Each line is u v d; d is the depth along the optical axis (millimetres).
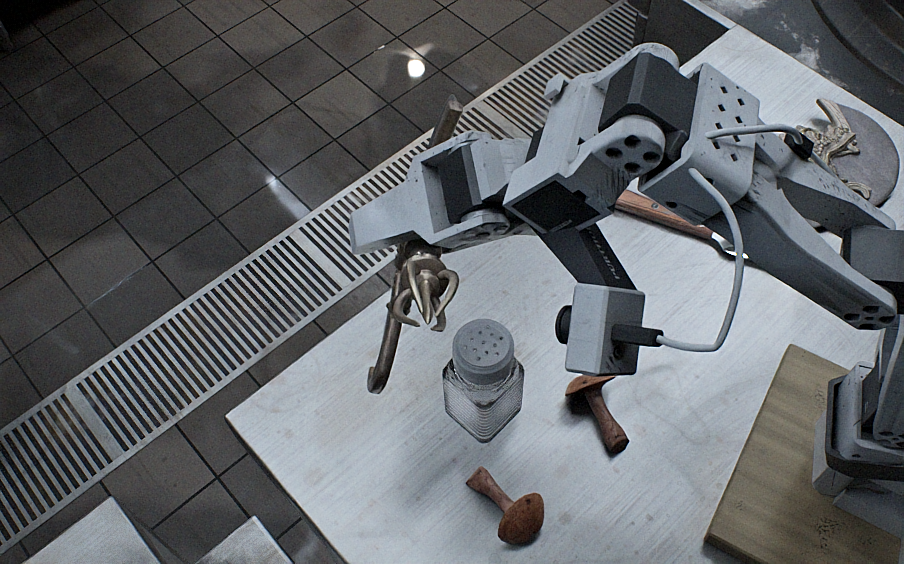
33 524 1370
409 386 621
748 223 341
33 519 1376
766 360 629
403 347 639
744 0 923
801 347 634
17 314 1590
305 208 1718
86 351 1545
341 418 608
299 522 1371
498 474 584
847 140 721
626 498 574
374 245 415
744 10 913
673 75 332
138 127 1845
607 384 620
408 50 1964
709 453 590
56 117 1866
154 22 2031
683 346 330
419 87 1898
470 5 2047
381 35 1993
